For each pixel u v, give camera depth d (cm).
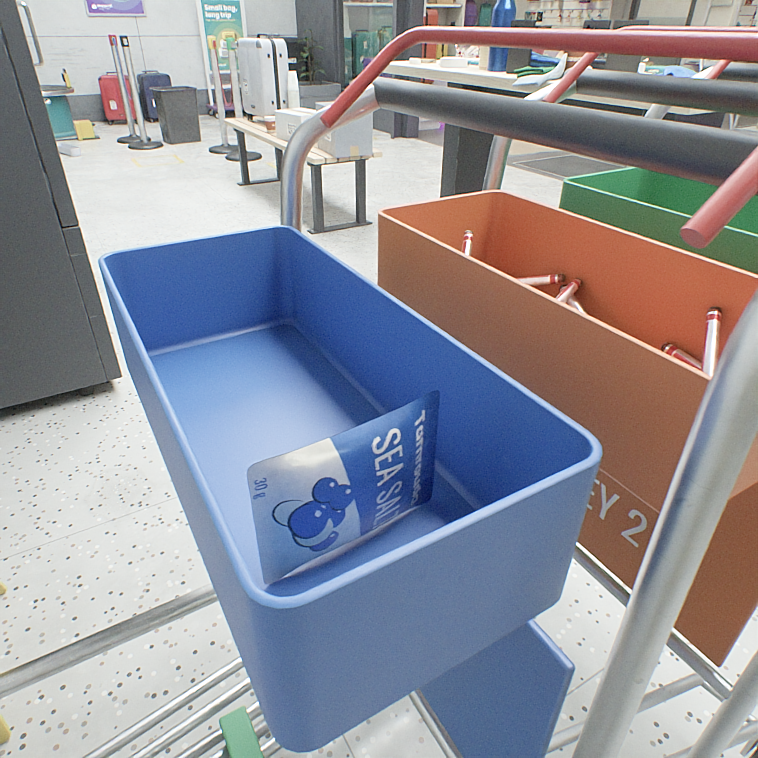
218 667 110.7
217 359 58.4
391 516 37.8
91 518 143.5
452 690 52.1
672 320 56.6
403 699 105.7
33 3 610.2
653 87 63.6
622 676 32.6
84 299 170.8
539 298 45.5
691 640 64.2
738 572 56.6
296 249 59.3
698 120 147.8
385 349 47.5
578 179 79.6
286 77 383.4
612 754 35.8
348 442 32.6
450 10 953.9
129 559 132.7
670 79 62.3
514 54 164.9
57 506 147.0
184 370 56.5
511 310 48.8
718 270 51.2
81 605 122.3
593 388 43.0
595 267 63.0
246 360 58.3
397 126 602.9
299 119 328.0
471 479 41.1
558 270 67.9
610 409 42.1
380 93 58.3
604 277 62.3
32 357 171.0
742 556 55.8
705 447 25.4
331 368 57.0
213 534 26.1
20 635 116.3
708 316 51.7
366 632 24.4
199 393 53.1
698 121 148.0
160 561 132.3
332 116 55.1
